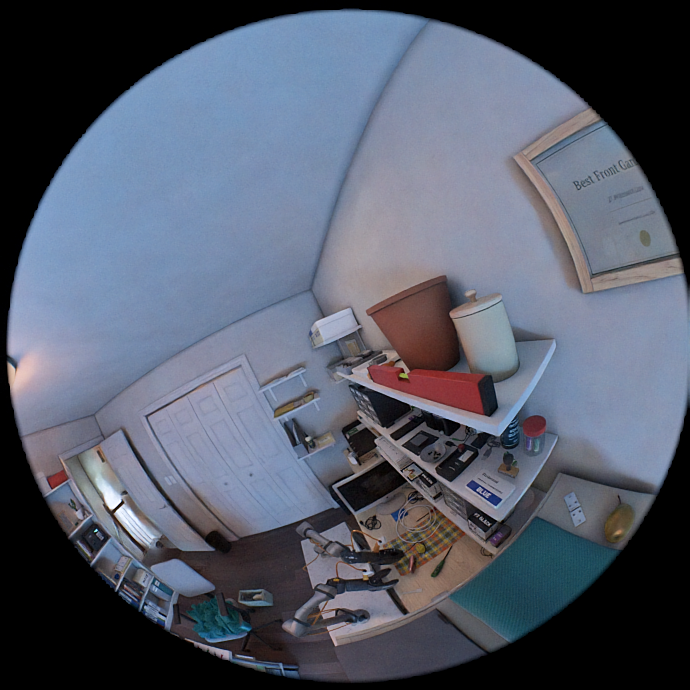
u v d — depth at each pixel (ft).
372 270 2.515
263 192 1.598
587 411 0.593
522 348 0.968
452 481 1.172
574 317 0.619
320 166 1.549
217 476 5.081
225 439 5.332
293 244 3.103
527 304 0.917
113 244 0.753
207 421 5.200
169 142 0.405
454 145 0.694
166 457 4.407
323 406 6.218
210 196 1.232
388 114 0.820
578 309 0.578
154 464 4.158
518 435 1.070
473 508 1.247
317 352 6.267
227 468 5.222
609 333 0.400
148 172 0.502
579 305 0.564
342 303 4.210
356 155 1.474
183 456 4.749
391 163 1.227
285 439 5.774
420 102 0.555
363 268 2.700
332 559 2.354
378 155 1.265
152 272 1.573
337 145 1.293
